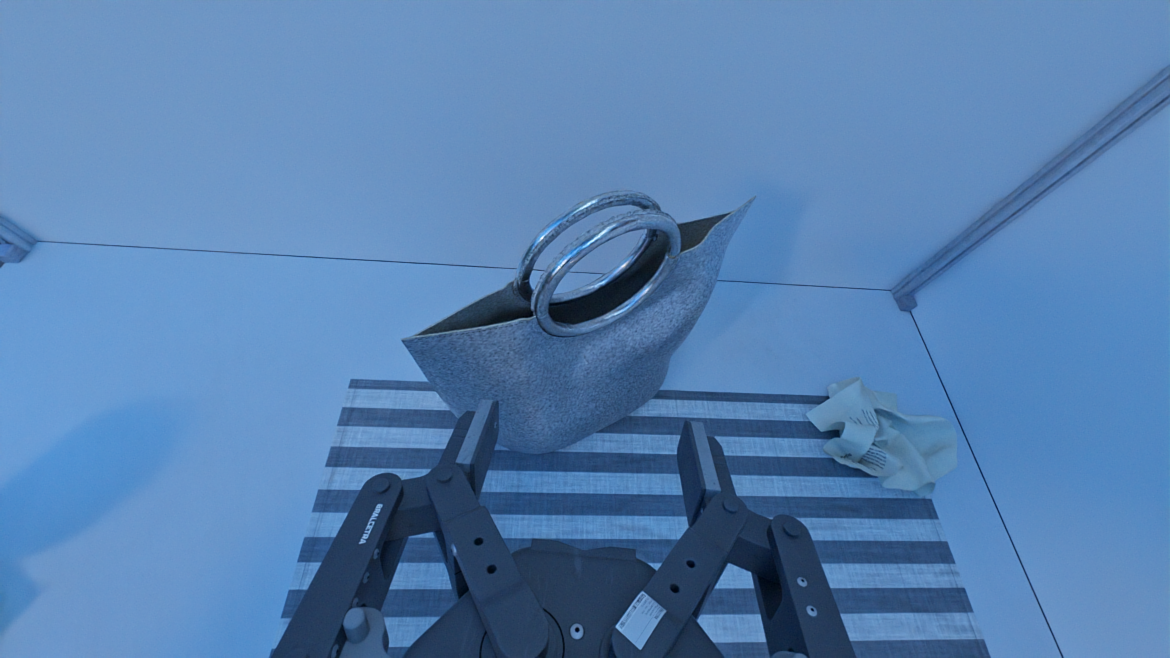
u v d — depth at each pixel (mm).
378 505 132
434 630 106
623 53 386
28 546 431
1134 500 418
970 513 537
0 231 560
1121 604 424
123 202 540
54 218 564
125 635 404
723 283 681
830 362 627
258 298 591
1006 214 531
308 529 460
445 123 446
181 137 460
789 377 608
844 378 616
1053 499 484
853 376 619
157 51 384
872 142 465
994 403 553
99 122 445
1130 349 426
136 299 573
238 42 378
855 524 516
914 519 526
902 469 527
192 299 581
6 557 425
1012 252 540
